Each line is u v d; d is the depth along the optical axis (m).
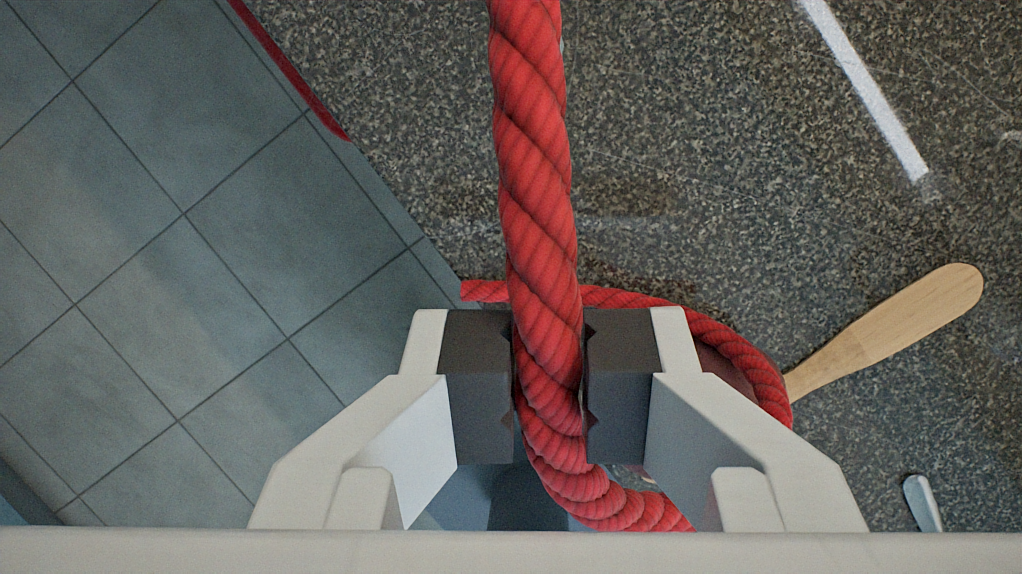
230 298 1.295
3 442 1.402
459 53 0.288
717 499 0.069
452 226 0.306
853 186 0.291
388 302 1.277
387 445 0.082
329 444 0.078
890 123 0.284
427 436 0.089
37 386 1.366
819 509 0.067
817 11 0.275
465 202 0.303
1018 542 0.055
